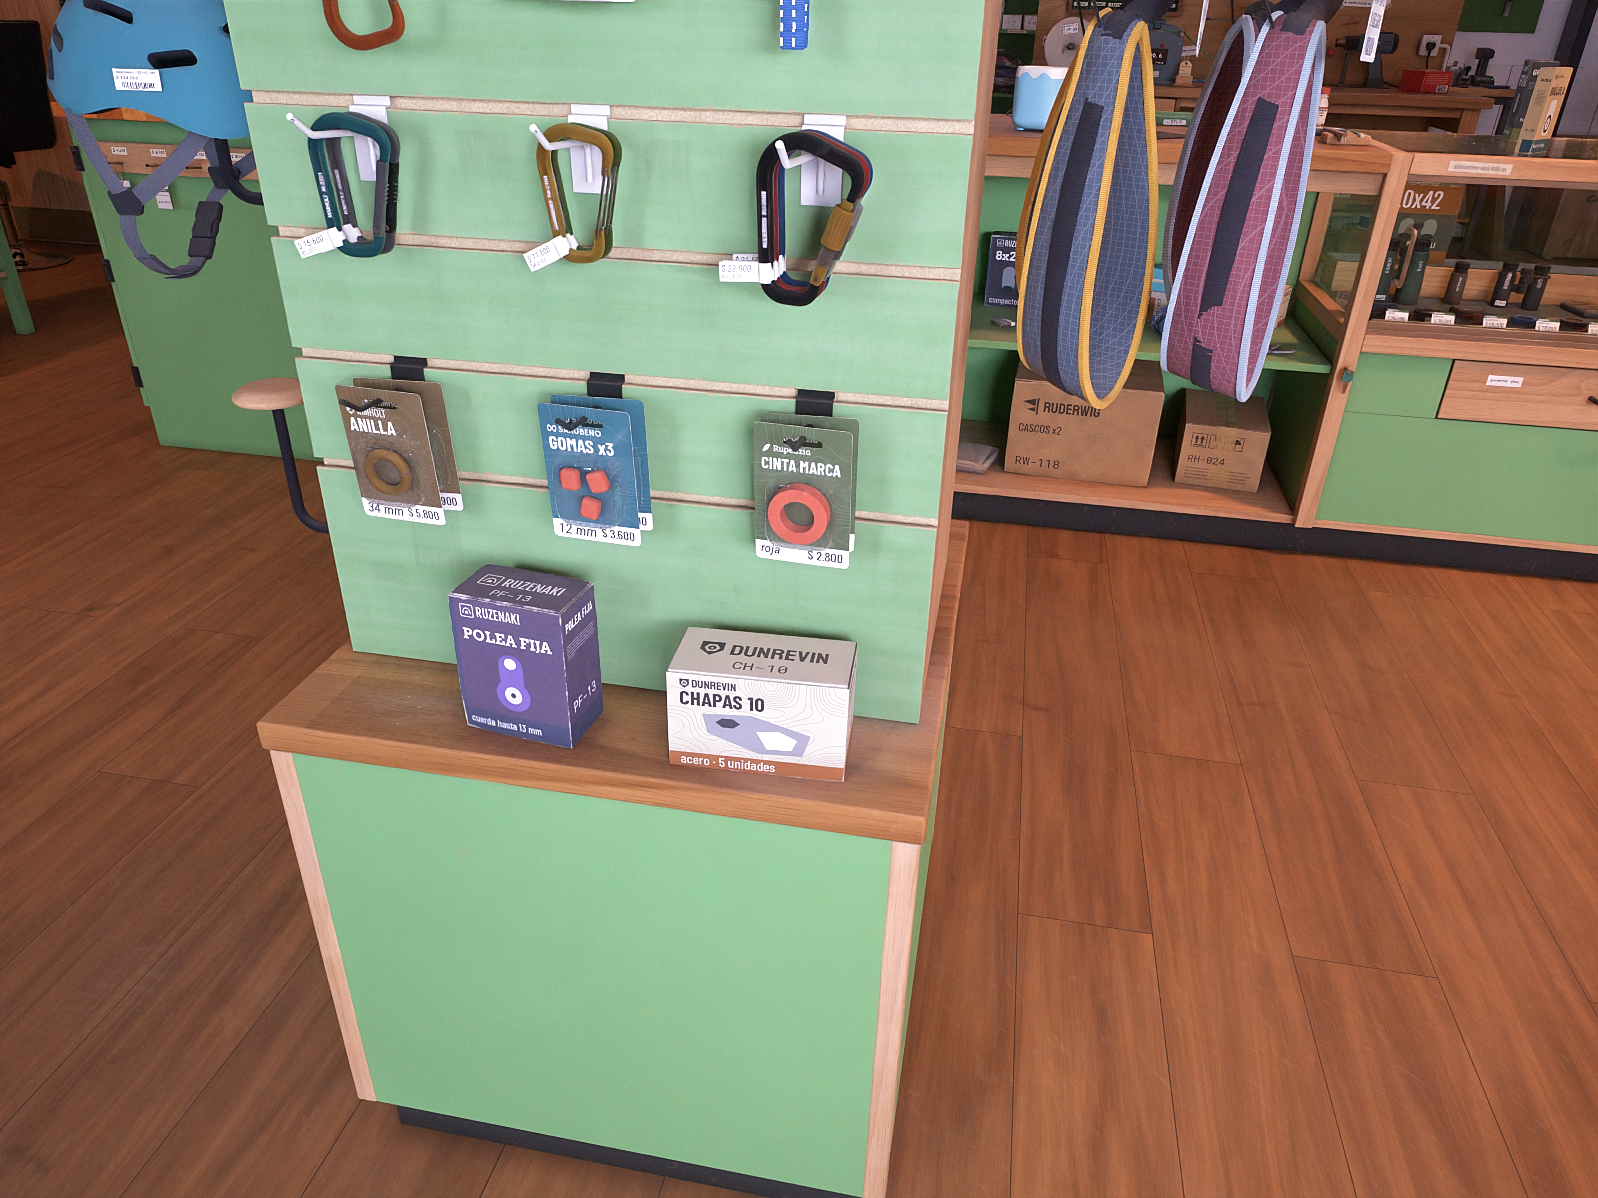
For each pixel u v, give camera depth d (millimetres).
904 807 892
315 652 2180
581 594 920
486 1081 1162
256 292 2866
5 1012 1397
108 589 2388
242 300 2885
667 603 986
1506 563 2617
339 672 1050
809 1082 1064
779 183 775
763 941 986
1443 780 1898
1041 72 2357
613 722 988
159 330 2975
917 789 913
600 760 938
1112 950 1535
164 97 926
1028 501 2775
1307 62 759
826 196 794
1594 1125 1308
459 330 901
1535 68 2443
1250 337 822
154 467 3005
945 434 871
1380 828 1781
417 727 974
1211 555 2671
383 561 1025
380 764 968
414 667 1061
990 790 1844
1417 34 4802
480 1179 1215
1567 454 2441
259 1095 1301
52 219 5549
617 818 951
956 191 777
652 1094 1119
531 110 820
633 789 925
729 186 806
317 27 809
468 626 922
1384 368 2430
